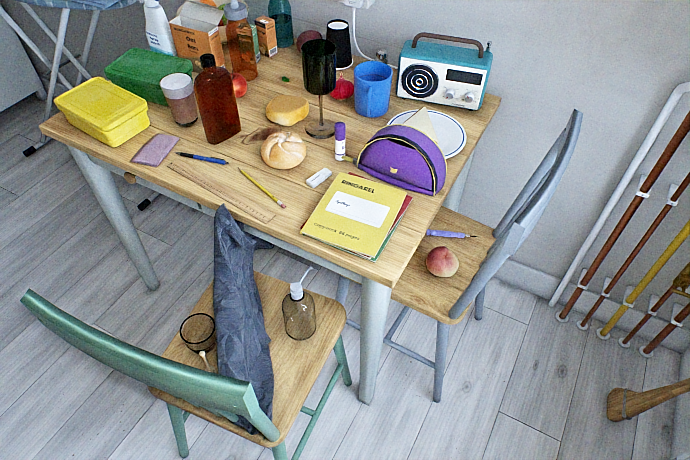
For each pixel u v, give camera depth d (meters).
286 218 1.048
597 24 1.129
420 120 1.189
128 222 1.563
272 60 1.463
